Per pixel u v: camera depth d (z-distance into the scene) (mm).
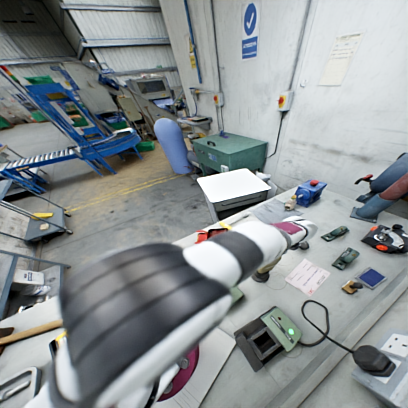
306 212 775
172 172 3126
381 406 222
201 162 1943
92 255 1725
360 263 557
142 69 9154
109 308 50
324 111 1023
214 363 385
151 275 62
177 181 2828
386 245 550
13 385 395
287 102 1119
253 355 358
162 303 52
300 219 274
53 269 1501
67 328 52
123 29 7806
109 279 58
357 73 808
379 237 563
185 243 694
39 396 89
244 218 781
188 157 2643
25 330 467
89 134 3174
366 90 822
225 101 1626
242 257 92
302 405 308
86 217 2255
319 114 1055
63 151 2969
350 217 725
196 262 81
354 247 607
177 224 1980
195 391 353
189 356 367
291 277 540
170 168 3279
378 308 418
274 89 1175
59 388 66
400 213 1062
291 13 852
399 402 183
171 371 263
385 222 686
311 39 857
